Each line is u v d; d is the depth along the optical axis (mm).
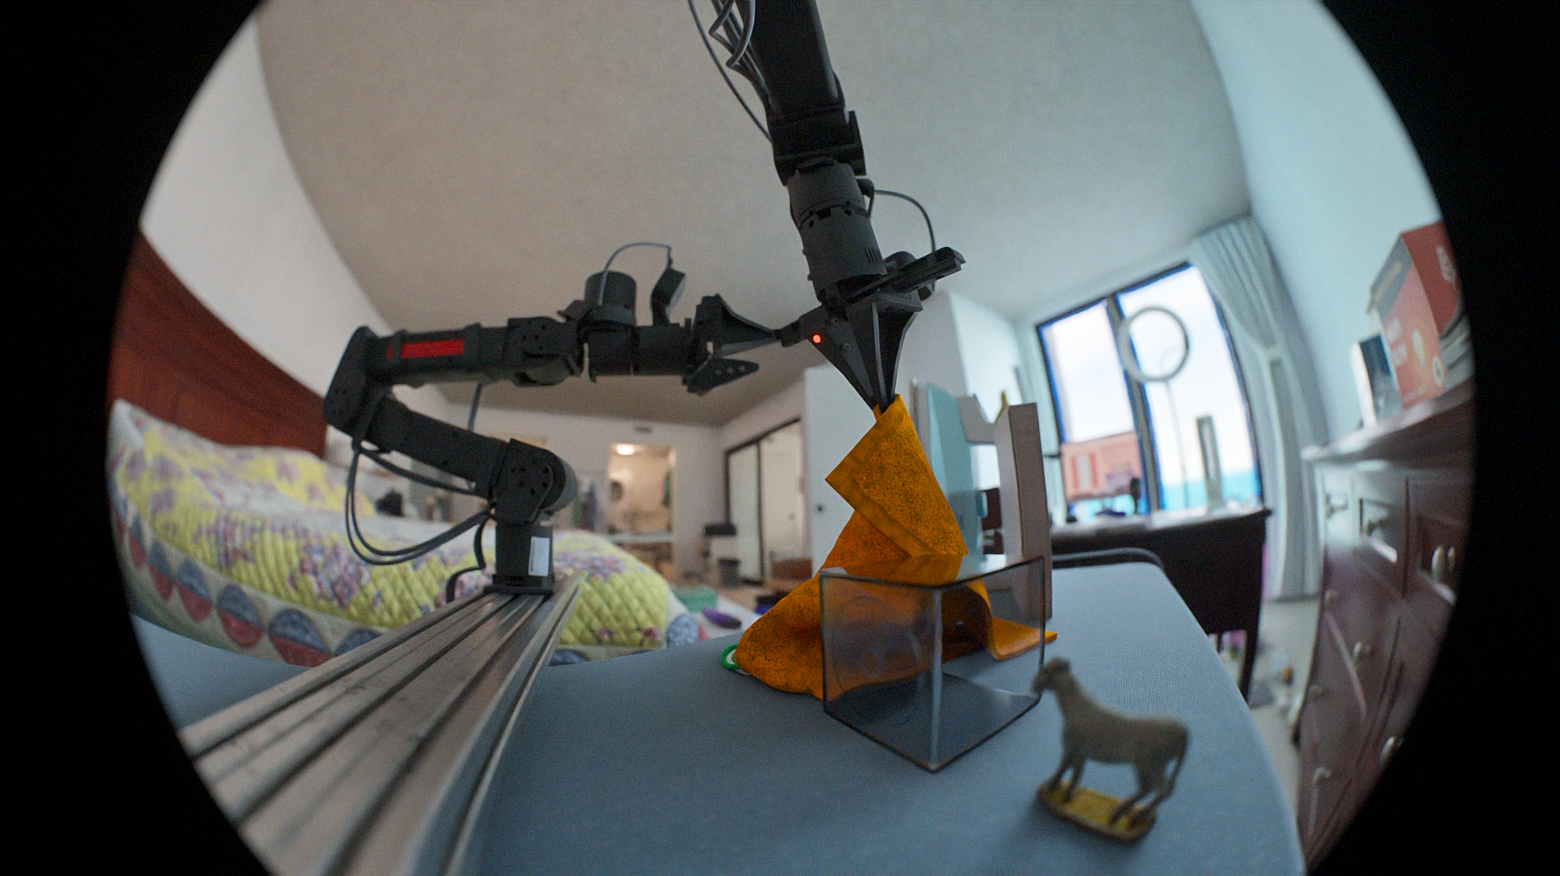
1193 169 1152
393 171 1071
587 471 5086
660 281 423
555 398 4704
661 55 997
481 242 1796
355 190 1039
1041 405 2916
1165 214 1557
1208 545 714
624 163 1503
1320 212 408
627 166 1525
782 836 82
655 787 104
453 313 2448
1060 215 1805
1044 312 2896
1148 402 2199
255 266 627
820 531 2842
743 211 1925
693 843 76
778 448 7009
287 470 779
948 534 239
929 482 262
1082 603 292
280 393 961
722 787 109
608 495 5427
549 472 332
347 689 65
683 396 4950
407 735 60
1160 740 50
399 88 690
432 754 58
